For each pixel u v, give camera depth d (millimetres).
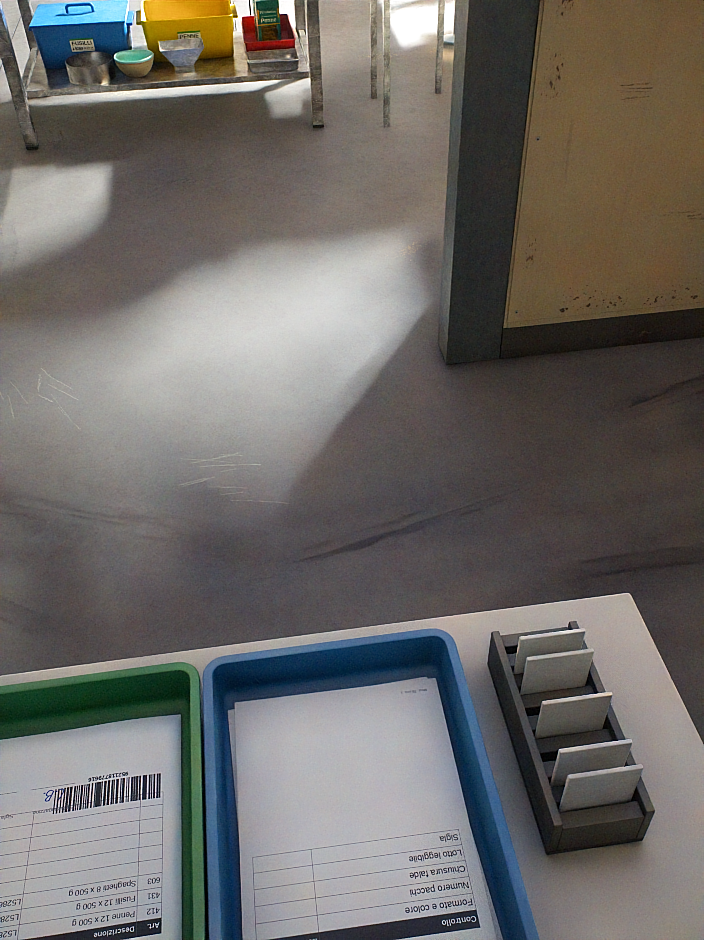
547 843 565
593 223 2207
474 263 2237
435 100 3822
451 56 4211
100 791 605
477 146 2034
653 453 2157
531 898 553
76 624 1819
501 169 2080
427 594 1855
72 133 3648
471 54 1896
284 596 1860
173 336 2569
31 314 2669
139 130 3657
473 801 592
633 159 2108
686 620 1792
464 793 600
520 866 568
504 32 1876
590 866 567
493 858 558
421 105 3785
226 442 2223
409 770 609
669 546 1938
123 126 3690
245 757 618
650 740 630
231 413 2306
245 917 542
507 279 2283
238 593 1868
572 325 2410
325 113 3746
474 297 2305
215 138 3584
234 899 552
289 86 3979
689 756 620
